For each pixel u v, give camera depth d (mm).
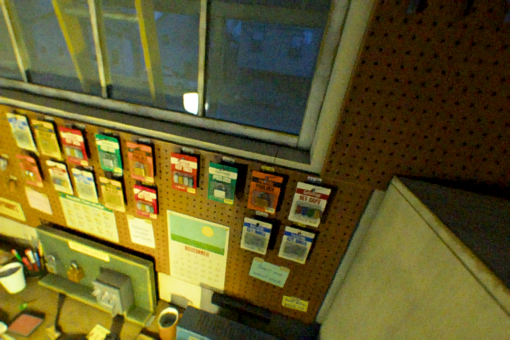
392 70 425
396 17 393
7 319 837
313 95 605
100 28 704
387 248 457
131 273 846
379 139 480
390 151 484
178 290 937
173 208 725
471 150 443
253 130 690
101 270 895
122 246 883
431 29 387
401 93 436
